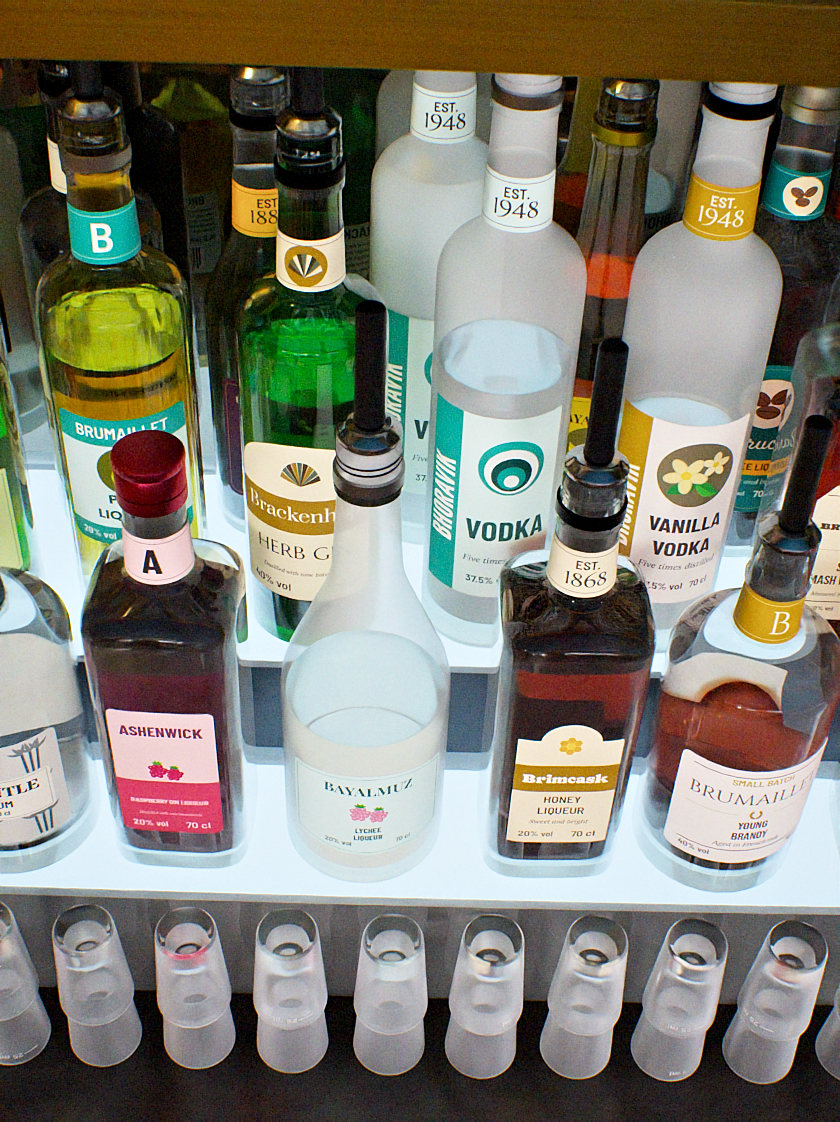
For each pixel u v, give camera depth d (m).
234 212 0.755
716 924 0.801
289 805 0.782
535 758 0.723
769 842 0.762
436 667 0.715
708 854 0.766
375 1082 0.814
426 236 0.733
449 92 0.702
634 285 0.688
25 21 0.412
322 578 0.772
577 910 0.792
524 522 0.752
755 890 0.805
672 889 0.801
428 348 0.776
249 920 0.801
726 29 0.412
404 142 0.734
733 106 0.618
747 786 0.725
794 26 0.411
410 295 0.758
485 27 0.413
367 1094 0.808
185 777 0.735
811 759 0.728
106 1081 0.808
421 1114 0.801
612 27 0.412
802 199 0.737
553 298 0.730
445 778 0.852
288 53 0.418
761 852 0.766
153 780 0.738
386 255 0.753
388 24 0.412
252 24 0.412
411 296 0.758
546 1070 0.822
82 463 0.728
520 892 0.796
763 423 0.804
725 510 0.755
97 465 0.725
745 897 0.801
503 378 0.689
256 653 0.820
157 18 0.411
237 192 0.745
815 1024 0.848
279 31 0.414
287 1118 0.796
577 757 0.722
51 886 0.792
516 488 0.734
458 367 0.696
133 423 0.708
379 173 0.737
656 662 0.825
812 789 0.842
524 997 0.851
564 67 0.420
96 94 0.627
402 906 0.791
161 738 0.716
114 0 0.408
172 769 0.731
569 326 0.728
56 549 0.873
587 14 0.410
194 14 0.410
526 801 0.745
